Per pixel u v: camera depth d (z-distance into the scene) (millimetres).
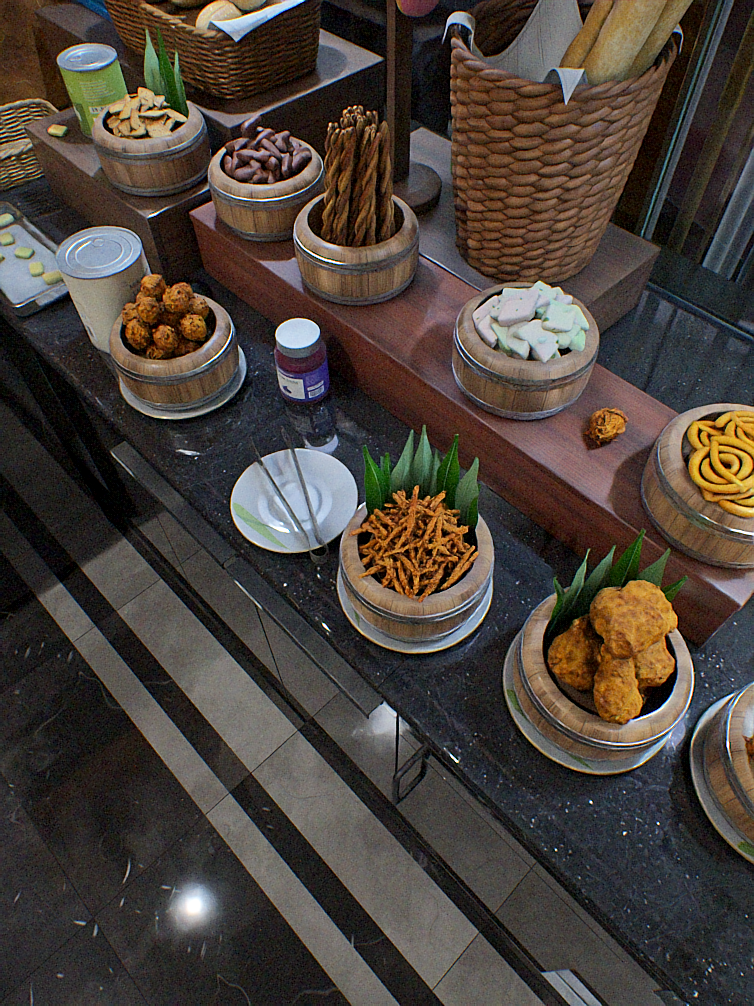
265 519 946
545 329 835
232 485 991
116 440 1345
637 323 1185
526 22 986
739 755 677
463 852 1227
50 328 1180
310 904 1515
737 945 674
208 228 1148
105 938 1479
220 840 1587
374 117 891
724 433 750
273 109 1207
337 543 935
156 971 1446
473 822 1037
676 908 692
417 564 770
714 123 1149
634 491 836
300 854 1571
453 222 1166
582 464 860
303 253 991
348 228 978
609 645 646
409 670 834
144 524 1752
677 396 1089
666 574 813
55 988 1430
